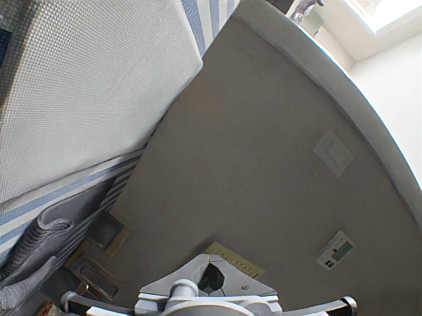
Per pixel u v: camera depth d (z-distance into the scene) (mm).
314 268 435
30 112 61
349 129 359
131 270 483
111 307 70
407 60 1740
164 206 427
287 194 399
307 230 413
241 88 366
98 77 92
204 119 383
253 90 364
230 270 119
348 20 2639
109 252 289
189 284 80
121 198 434
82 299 71
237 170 398
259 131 379
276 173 392
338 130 363
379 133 340
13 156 63
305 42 322
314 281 445
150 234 447
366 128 341
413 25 1646
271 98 364
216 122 383
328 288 450
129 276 490
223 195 410
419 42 1611
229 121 380
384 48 2456
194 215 425
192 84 372
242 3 316
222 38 348
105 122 135
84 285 269
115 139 175
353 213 396
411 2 1448
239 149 389
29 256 109
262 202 407
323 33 3394
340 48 3417
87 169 162
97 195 227
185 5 109
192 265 129
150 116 222
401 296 449
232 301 64
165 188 418
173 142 397
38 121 68
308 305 469
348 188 385
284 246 426
